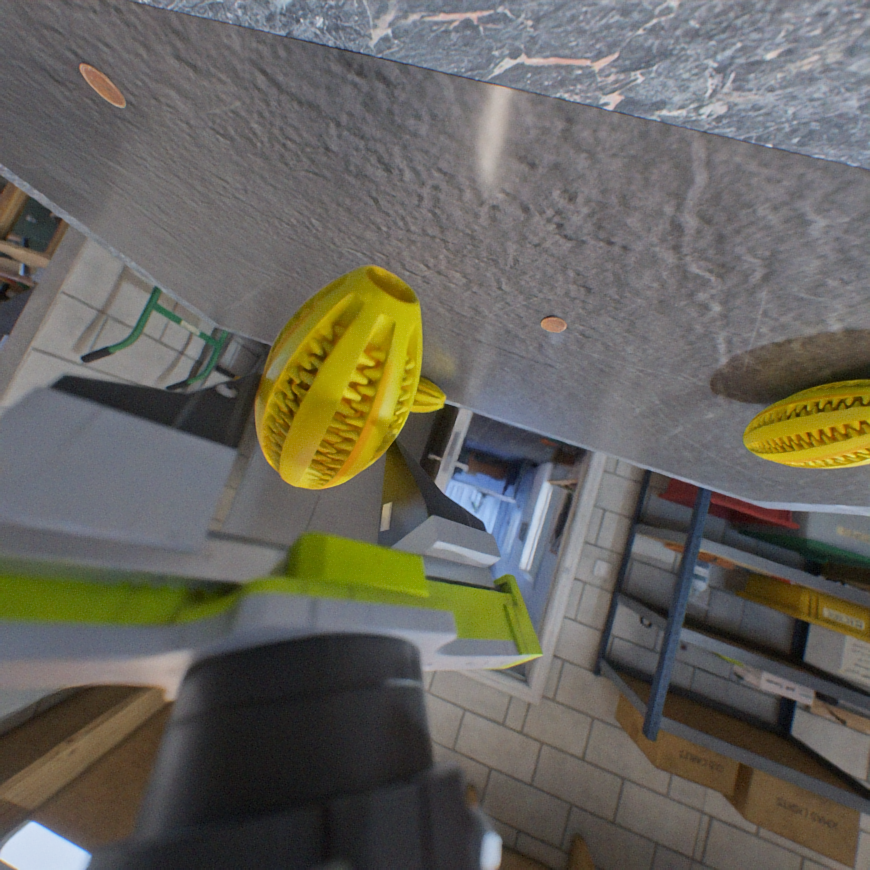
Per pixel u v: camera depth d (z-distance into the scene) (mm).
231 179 266
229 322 693
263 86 184
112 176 320
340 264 332
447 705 1753
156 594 61
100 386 71
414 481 136
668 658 1303
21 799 1114
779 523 1405
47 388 62
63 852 930
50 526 50
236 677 55
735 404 332
